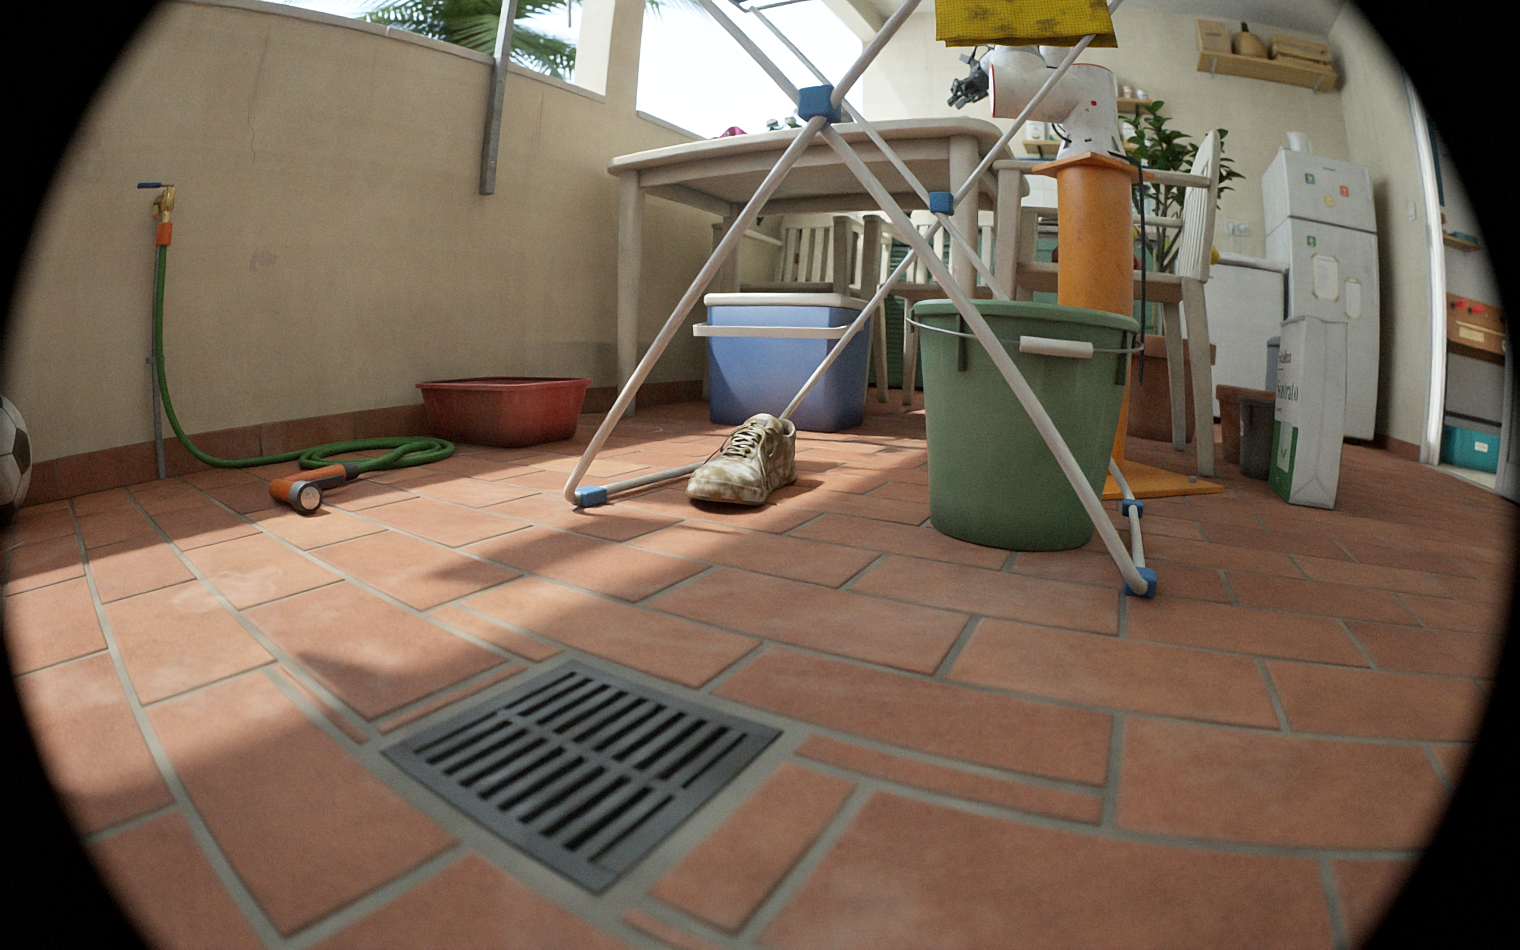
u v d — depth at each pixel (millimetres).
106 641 344
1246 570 628
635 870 249
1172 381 1612
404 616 484
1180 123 3006
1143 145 1803
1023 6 870
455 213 1481
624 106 1929
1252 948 162
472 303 1585
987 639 487
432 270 1458
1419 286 1839
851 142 1471
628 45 1879
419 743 321
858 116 1034
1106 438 692
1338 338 883
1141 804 274
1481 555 616
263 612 453
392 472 1048
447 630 473
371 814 254
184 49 741
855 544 734
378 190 1274
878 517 854
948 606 556
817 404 1661
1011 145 3561
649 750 342
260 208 1026
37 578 409
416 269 1416
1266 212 2781
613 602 548
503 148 1564
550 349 1852
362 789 270
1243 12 2489
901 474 1153
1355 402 2324
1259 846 223
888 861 255
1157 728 342
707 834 277
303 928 174
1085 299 1098
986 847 260
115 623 372
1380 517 883
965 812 287
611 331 2065
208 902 164
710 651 466
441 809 271
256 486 902
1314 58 2243
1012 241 1341
